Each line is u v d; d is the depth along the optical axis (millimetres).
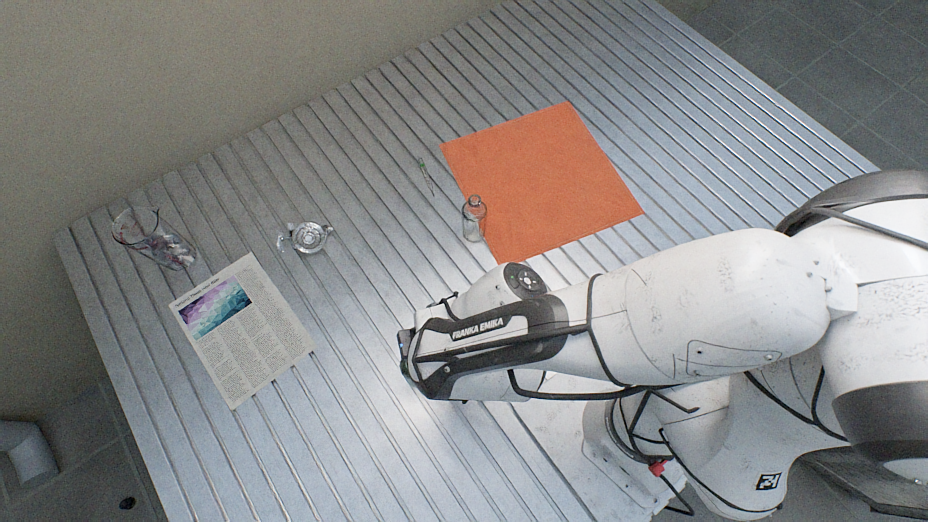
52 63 871
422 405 915
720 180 1151
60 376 1572
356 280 1025
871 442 264
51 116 939
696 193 1127
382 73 1293
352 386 929
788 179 1147
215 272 1044
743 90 1268
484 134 1197
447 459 874
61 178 1050
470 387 519
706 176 1149
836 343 294
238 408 910
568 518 835
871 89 2372
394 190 1139
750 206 1119
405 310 997
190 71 1047
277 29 1100
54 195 1070
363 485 856
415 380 526
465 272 1035
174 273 1029
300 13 1106
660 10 1401
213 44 1033
